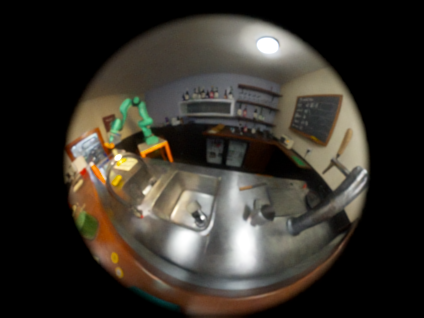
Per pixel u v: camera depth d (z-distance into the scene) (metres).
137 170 0.500
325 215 0.083
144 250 0.117
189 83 1.200
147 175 0.621
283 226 0.242
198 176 0.540
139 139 1.777
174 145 1.986
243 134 1.503
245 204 0.365
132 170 0.491
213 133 1.424
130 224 0.188
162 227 0.237
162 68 0.552
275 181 0.498
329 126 0.234
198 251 0.187
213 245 0.211
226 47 0.298
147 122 0.709
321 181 0.365
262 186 0.462
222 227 0.274
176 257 0.152
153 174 0.672
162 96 1.403
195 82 1.182
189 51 0.338
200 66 0.739
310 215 0.146
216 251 0.192
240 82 1.076
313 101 0.329
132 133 1.464
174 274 0.074
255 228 0.262
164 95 1.387
